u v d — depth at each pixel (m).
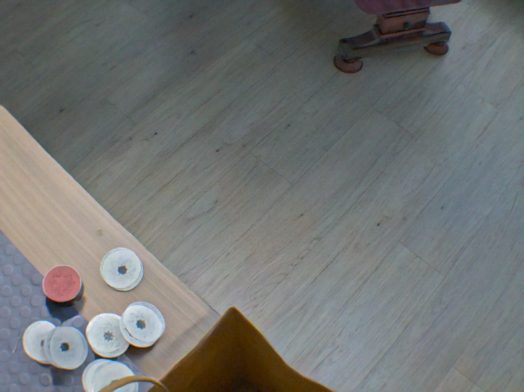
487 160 1.887
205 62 2.103
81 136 1.939
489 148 1.912
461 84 2.060
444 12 2.267
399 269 1.690
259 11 2.245
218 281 1.676
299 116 1.974
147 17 2.238
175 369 0.374
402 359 1.550
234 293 1.657
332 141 1.922
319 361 1.553
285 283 1.672
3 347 0.674
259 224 1.769
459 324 1.597
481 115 1.986
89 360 0.671
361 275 1.683
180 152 1.901
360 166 1.873
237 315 0.399
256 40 2.160
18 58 2.146
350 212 1.788
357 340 1.582
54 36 2.202
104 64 2.109
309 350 1.570
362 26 2.205
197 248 1.729
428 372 1.527
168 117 1.975
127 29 2.204
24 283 0.721
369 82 2.054
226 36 2.172
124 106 2.002
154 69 2.089
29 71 2.106
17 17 2.280
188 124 1.959
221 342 0.427
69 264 0.741
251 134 1.936
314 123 1.959
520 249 1.715
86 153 1.903
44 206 0.785
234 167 1.871
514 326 1.585
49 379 0.655
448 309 1.622
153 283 0.729
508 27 2.240
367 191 1.826
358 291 1.657
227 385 0.592
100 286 0.726
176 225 1.767
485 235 1.743
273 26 2.200
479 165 1.876
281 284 1.671
